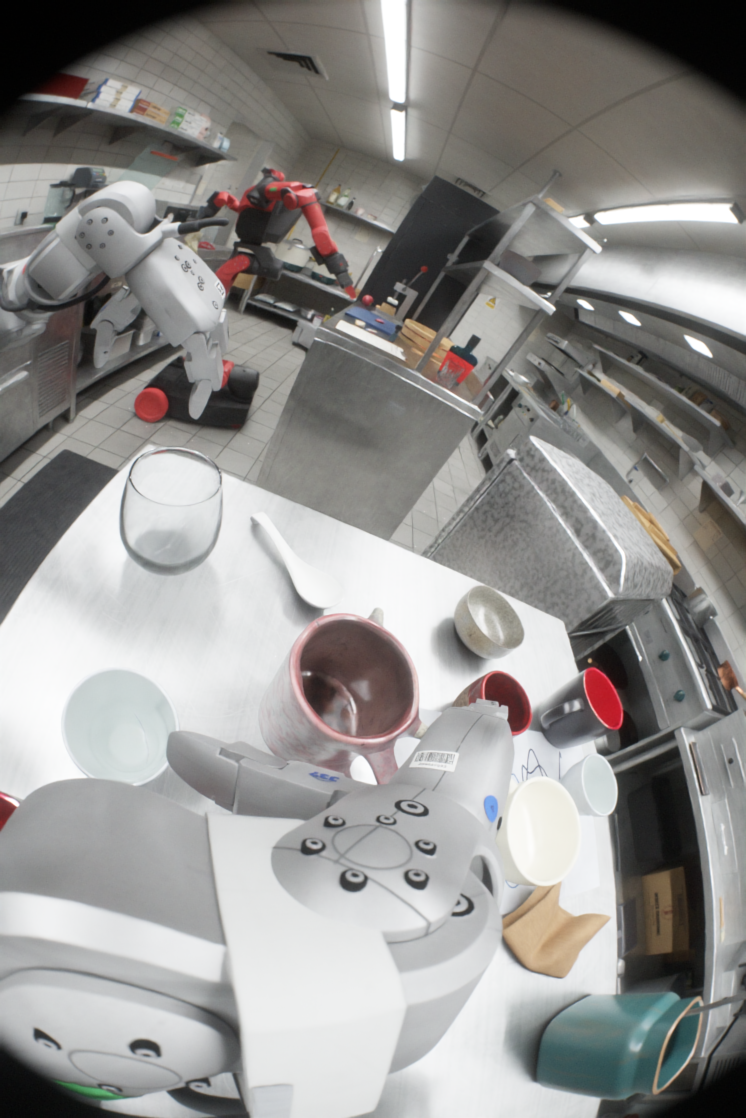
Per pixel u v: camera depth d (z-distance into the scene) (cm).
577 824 27.3
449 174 218.0
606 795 32.4
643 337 243.5
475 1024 14.7
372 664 27.6
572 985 18.9
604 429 299.2
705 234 79.6
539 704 43.8
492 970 19.2
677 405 216.5
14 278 12.1
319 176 261.0
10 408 85.1
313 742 20.6
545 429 288.4
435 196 147.5
